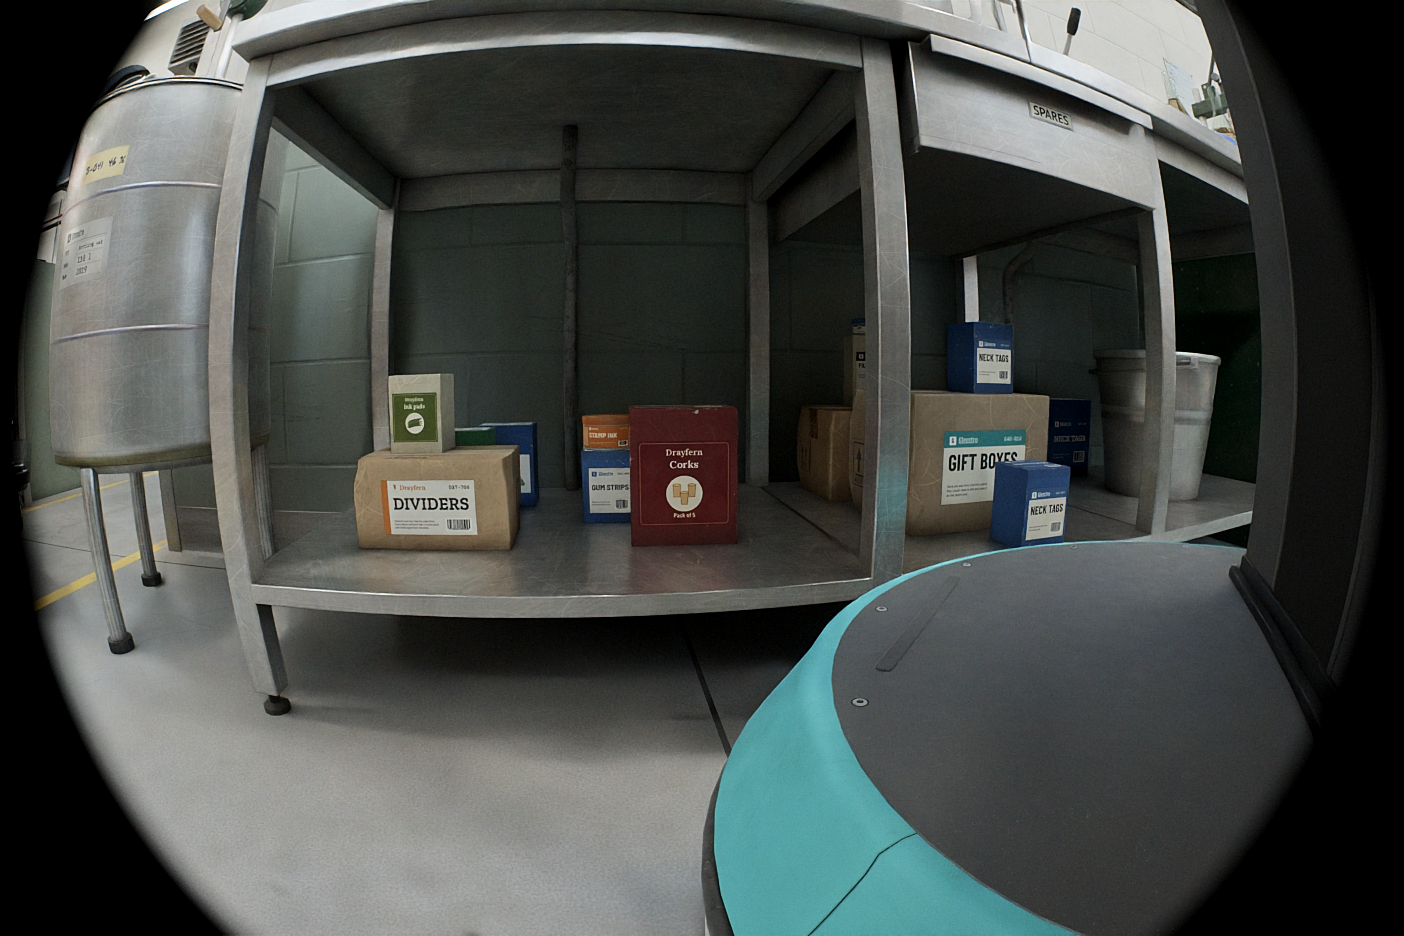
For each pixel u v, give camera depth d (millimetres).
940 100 624
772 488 1244
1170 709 202
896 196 646
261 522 933
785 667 843
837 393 1363
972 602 374
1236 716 176
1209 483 1113
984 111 634
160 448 644
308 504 1194
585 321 1262
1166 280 728
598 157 1109
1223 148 691
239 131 512
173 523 1123
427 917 335
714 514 832
